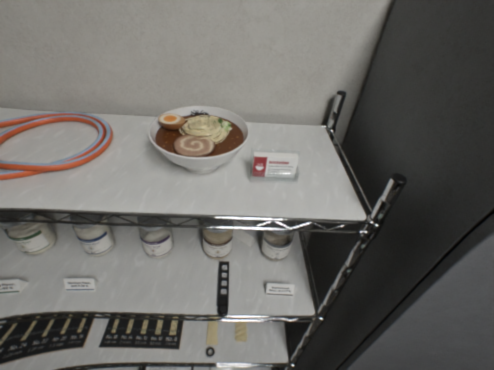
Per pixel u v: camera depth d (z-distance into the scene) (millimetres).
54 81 696
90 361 993
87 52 652
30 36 632
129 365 1011
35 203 474
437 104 445
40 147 595
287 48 654
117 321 1088
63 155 580
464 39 409
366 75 698
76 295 752
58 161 540
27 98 725
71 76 688
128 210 478
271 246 826
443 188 425
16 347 1025
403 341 599
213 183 546
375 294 605
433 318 521
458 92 407
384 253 579
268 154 541
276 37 638
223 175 566
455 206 402
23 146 593
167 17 608
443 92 434
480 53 384
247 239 911
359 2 594
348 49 657
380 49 627
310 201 526
